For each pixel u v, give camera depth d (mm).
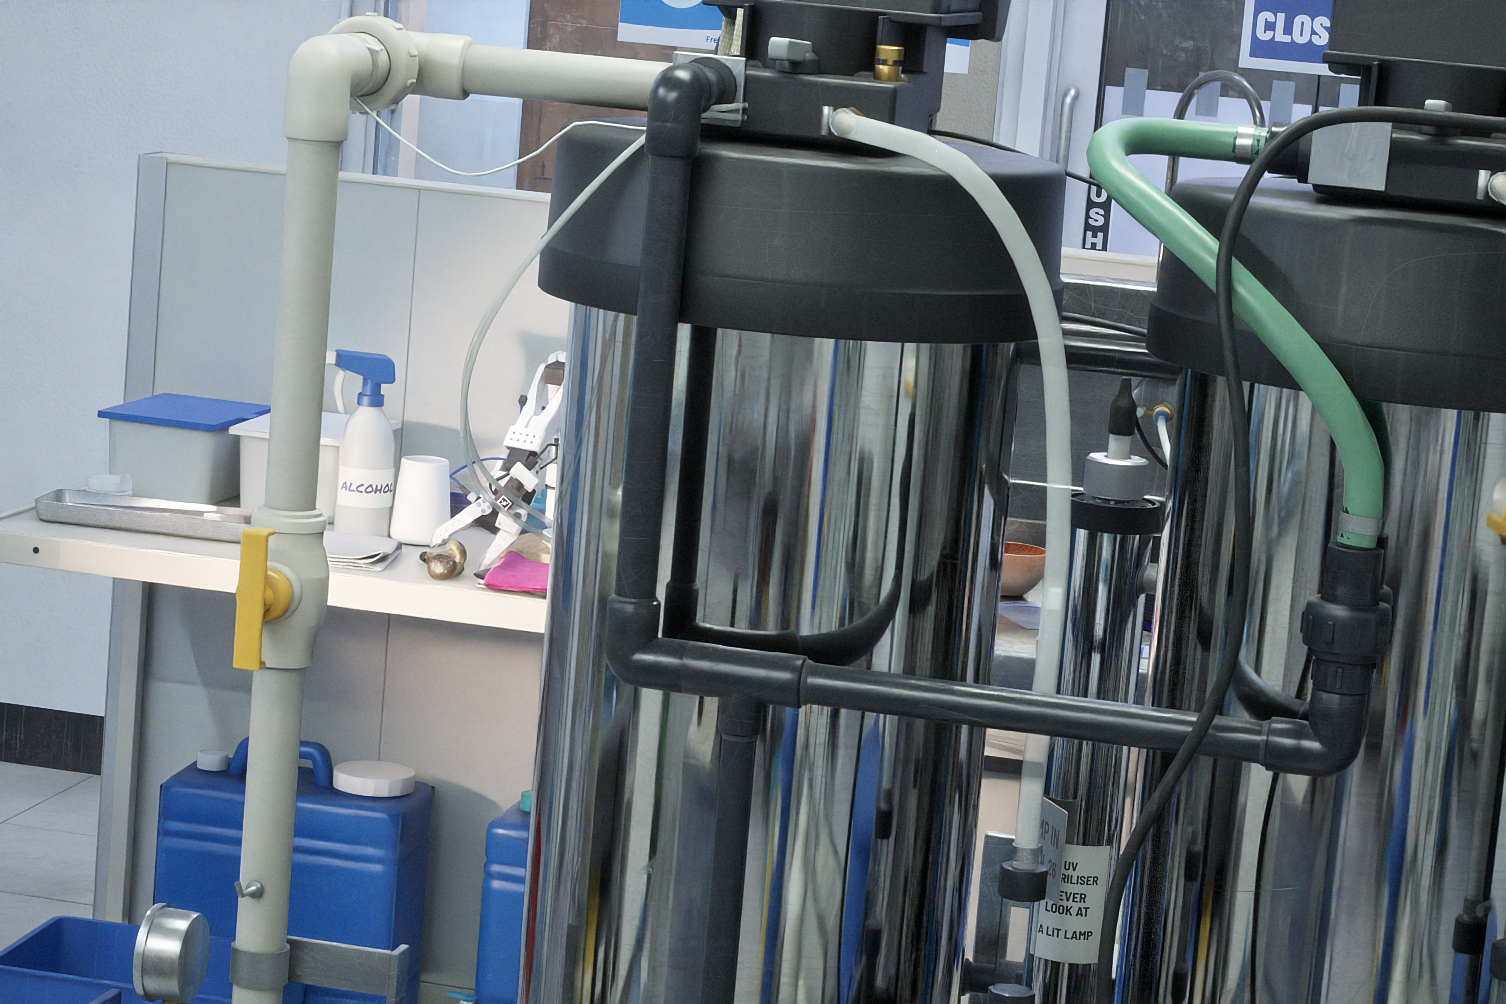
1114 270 5109
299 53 2459
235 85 6725
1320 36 6342
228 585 4843
